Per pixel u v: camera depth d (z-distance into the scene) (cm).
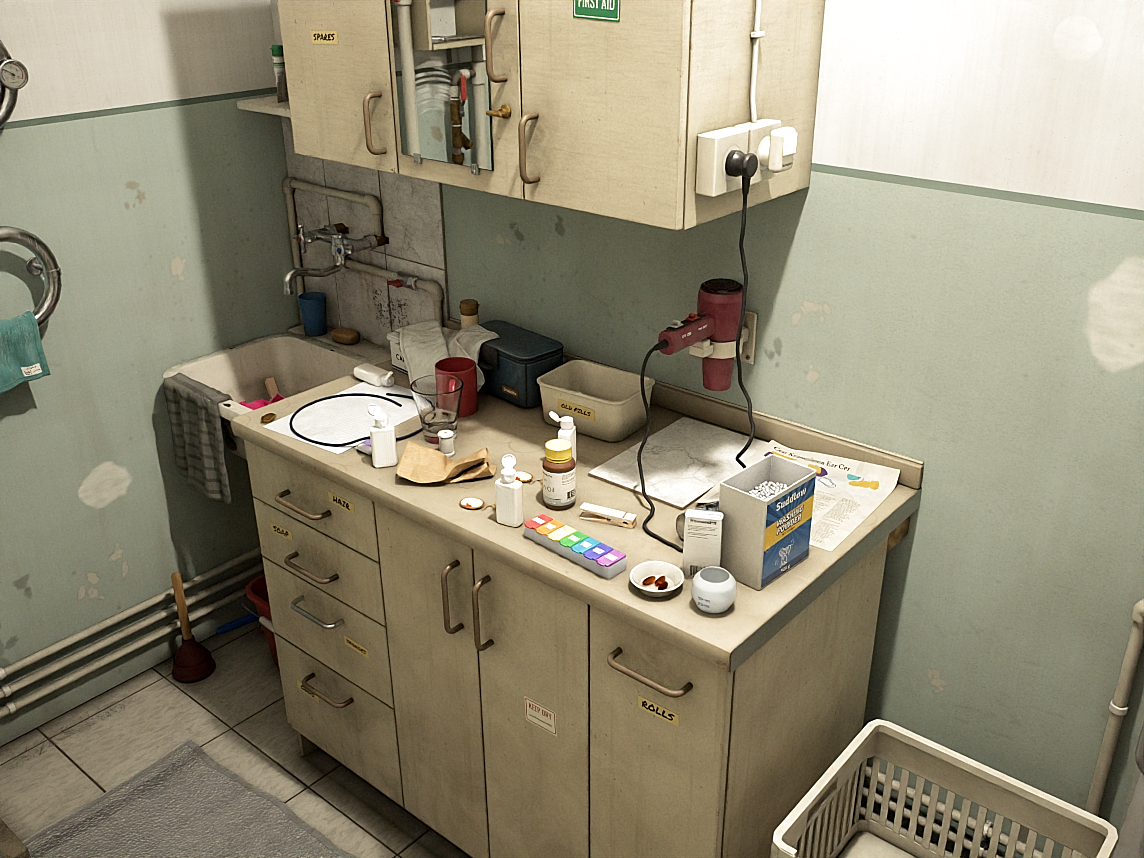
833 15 167.1
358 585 204.4
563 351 230.2
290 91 200.2
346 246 247.1
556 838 188.9
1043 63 149.9
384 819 233.3
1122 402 158.0
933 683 196.4
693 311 203.9
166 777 244.0
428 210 242.0
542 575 163.7
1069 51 147.2
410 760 213.8
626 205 157.6
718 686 149.6
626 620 154.7
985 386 171.0
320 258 275.0
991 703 189.8
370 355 263.9
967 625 187.7
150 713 265.0
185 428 248.8
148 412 260.5
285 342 276.2
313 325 274.5
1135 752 168.9
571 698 172.6
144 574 272.1
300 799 238.8
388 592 198.2
